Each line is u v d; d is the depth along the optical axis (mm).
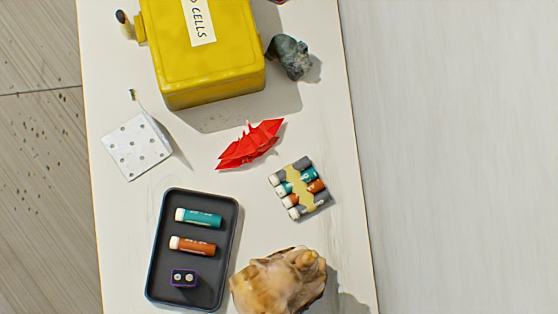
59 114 2036
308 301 1221
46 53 2056
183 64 1210
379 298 1240
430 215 813
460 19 622
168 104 1260
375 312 1257
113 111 1298
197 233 1270
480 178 619
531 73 483
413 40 797
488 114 580
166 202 1270
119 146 1287
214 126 1295
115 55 1310
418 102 808
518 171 529
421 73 779
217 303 1249
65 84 2046
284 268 1123
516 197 539
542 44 460
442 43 686
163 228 1268
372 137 1129
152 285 1257
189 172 1285
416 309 945
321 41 1313
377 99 1050
